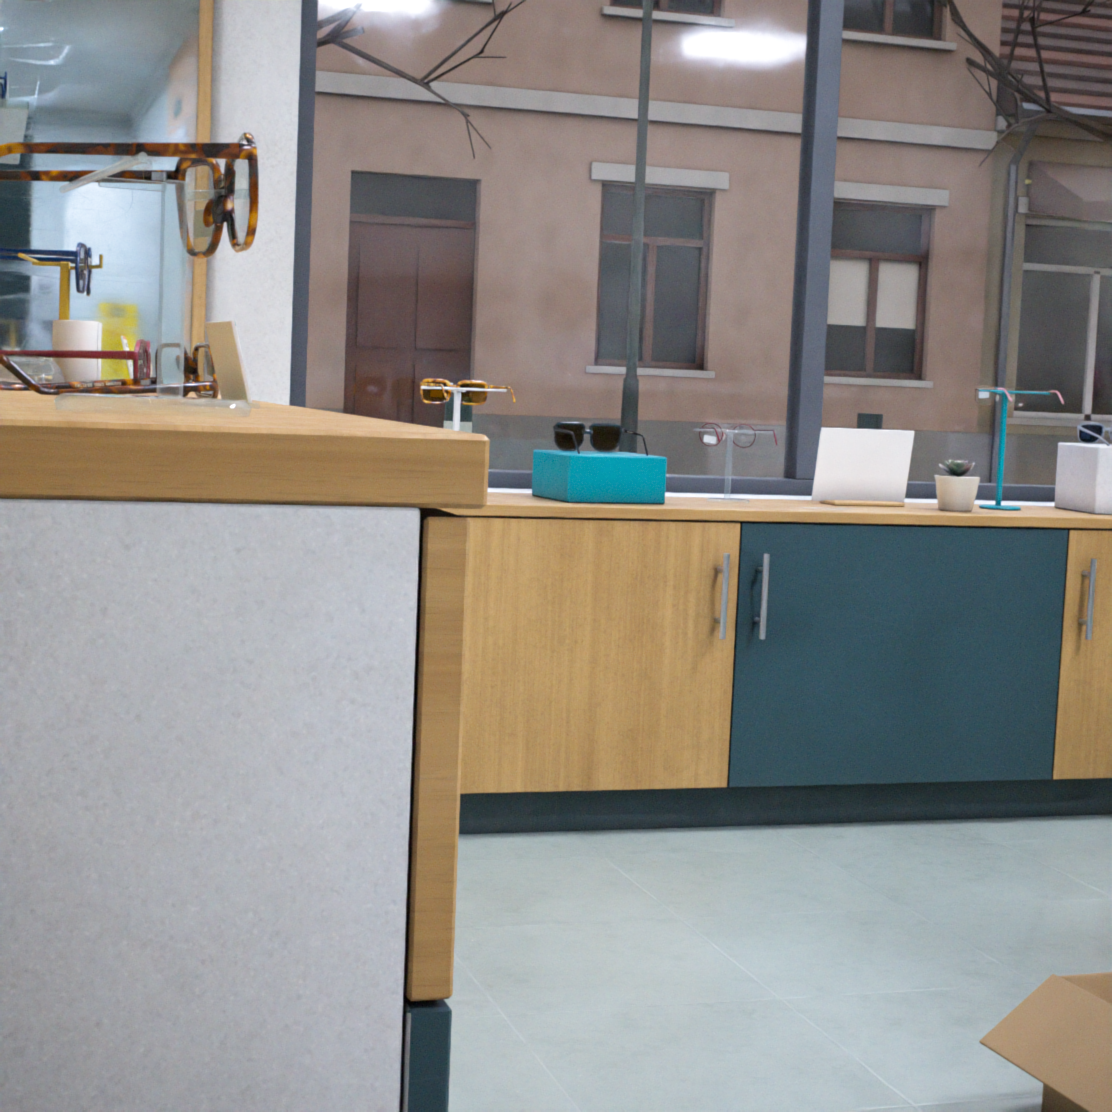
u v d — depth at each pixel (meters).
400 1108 0.740
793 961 2.826
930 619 3.696
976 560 3.713
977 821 3.819
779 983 2.718
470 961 2.760
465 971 2.713
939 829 3.734
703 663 3.567
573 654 3.490
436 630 0.719
